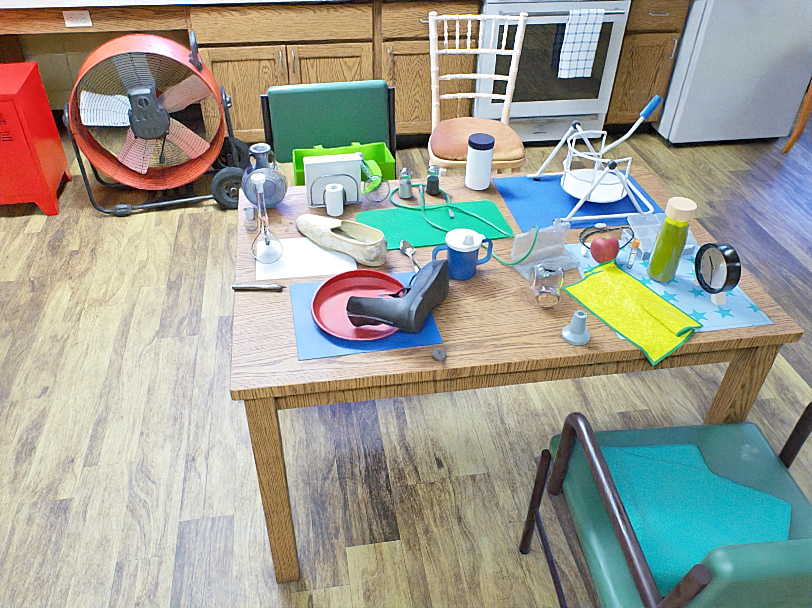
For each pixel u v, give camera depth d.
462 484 2.017
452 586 1.763
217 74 3.353
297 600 1.725
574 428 1.344
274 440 1.419
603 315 1.481
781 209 3.357
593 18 3.359
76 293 2.715
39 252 2.939
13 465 2.042
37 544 1.836
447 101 3.638
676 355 1.492
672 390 2.345
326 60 3.399
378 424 2.197
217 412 2.226
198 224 3.145
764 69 3.655
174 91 3.030
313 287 1.543
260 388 1.293
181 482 2.004
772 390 2.354
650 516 1.382
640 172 2.031
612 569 1.311
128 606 1.705
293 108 2.231
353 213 1.810
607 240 1.602
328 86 2.227
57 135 3.317
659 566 1.263
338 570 1.792
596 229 1.769
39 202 3.133
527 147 3.867
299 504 1.952
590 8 3.398
